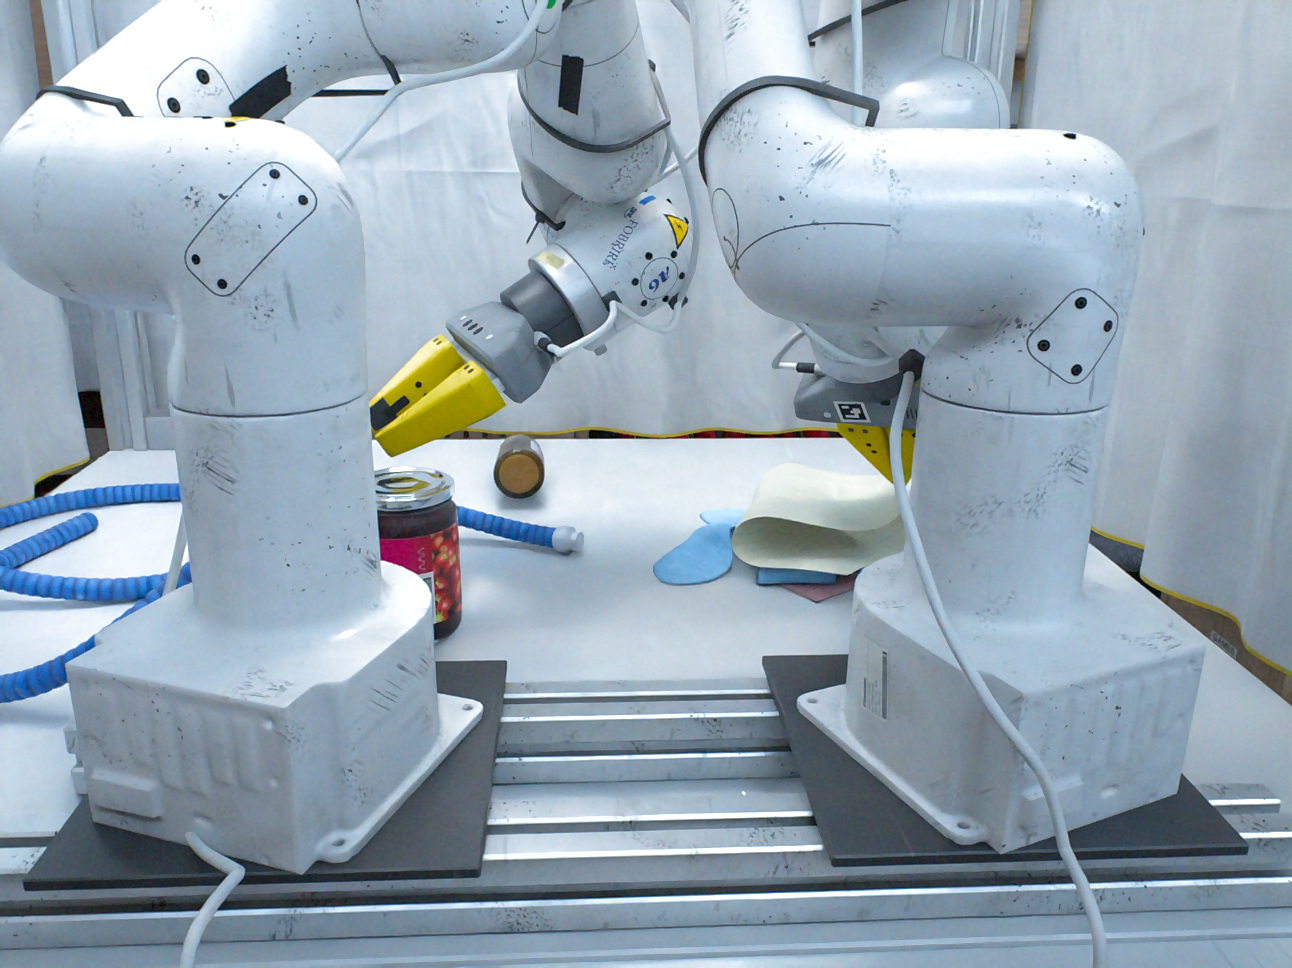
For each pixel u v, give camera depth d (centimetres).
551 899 45.5
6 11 99.1
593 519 94.8
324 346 42.1
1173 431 79.3
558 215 76.2
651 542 89.7
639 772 56.3
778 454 114.8
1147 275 85.1
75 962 43.9
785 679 57.9
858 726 50.6
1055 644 45.7
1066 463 44.3
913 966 44.7
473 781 48.5
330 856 42.8
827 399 78.0
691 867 45.2
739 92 41.8
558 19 55.2
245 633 44.3
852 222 40.2
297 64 55.5
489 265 114.8
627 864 44.9
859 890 46.3
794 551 86.2
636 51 63.4
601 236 72.0
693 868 45.2
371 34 54.0
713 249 116.6
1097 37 92.2
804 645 72.0
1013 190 40.8
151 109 48.4
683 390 120.0
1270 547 69.7
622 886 46.1
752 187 41.2
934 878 47.0
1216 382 75.1
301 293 40.7
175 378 42.1
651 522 94.3
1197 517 77.9
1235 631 118.0
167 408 117.1
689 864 45.1
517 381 68.6
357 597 46.1
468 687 56.6
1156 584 81.8
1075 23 95.1
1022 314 42.8
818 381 78.6
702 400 122.0
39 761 57.7
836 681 57.8
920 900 46.5
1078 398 43.5
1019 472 44.3
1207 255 75.2
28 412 100.9
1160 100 82.2
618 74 62.9
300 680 41.8
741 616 76.2
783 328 119.0
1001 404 43.7
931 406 46.4
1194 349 76.6
